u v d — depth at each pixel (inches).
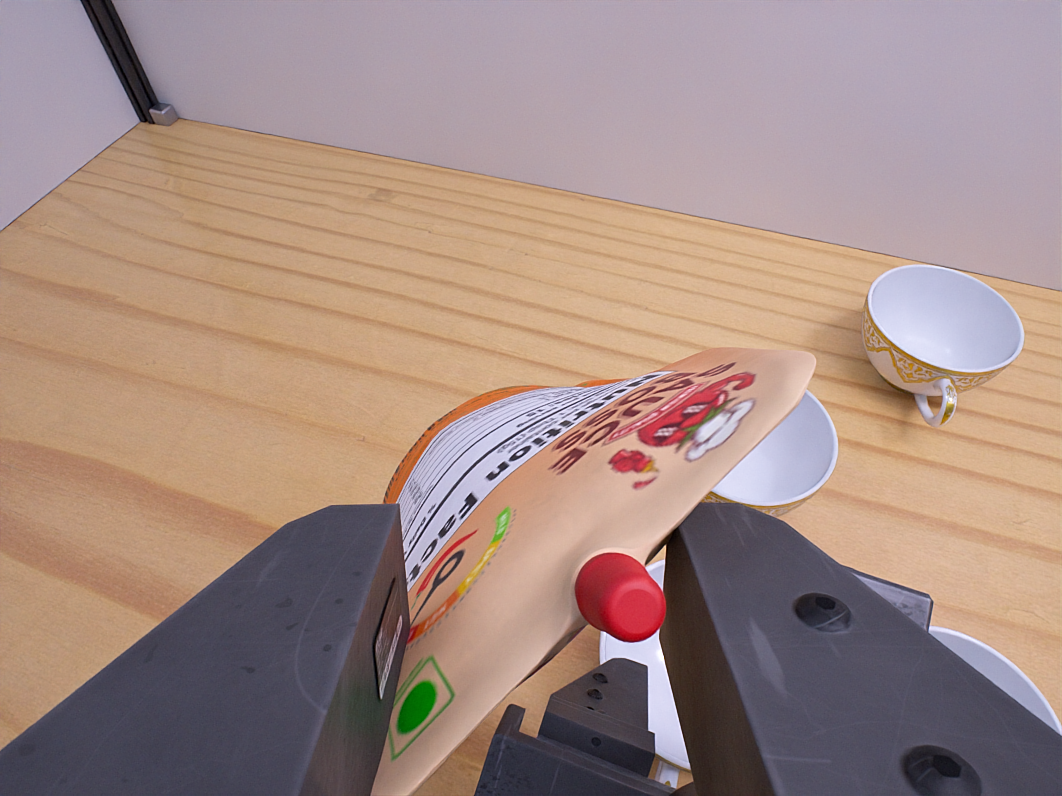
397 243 23.38
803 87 19.33
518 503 4.38
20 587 15.79
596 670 10.06
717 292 21.50
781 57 18.92
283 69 25.22
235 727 2.39
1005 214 20.00
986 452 17.53
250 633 2.85
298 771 2.22
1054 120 17.65
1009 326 17.59
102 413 19.03
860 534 16.18
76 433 18.61
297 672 2.64
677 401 4.20
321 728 2.39
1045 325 20.30
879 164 20.24
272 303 21.67
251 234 23.90
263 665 2.68
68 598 15.61
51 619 15.30
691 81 20.34
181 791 2.15
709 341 20.20
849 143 20.08
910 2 16.82
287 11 23.26
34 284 22.56
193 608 3.01
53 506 17.16
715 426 3.70
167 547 16.39
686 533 3.53
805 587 3.11
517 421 6.17
